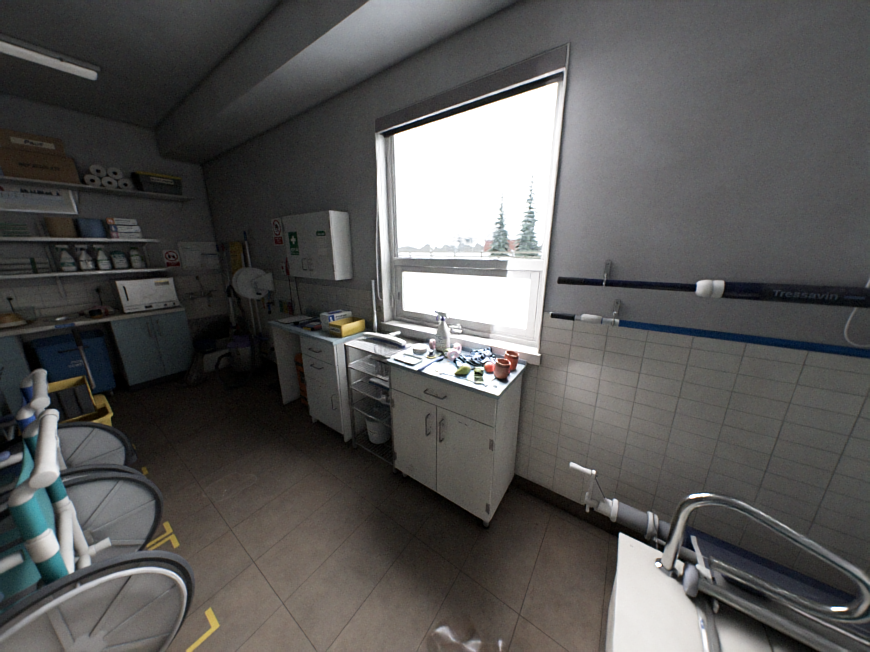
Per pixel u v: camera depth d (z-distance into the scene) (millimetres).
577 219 1360
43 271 2731
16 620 792
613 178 1247
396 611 1248
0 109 2588
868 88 846
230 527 1632
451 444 1575
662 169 1148
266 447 2286
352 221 2295
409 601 1283
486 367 1529
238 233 3585
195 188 3788
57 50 2049
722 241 1090
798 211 969
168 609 1079
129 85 2492
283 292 3207
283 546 1525
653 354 1291
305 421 2626
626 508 1306
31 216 2799
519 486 1866
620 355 1369
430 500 1794
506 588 1329
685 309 1196
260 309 3659
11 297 2766
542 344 1583
